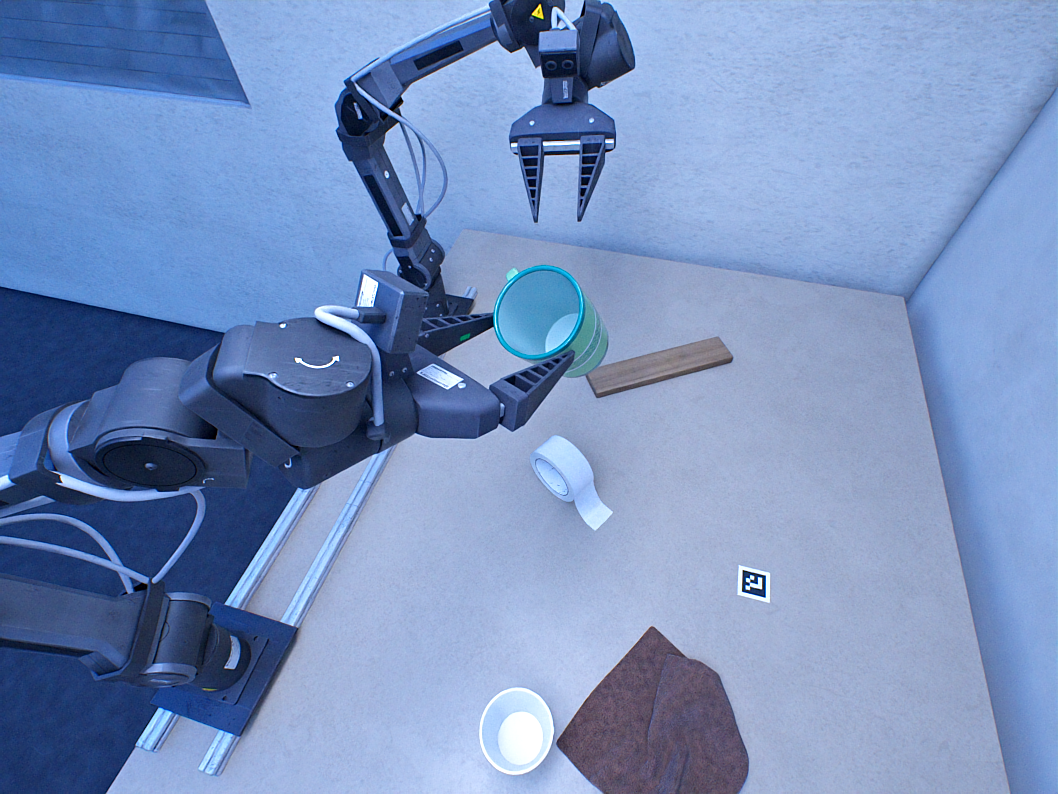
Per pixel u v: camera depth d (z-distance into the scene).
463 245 1.246
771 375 0.984
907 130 0.938
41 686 1.317
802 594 0.735
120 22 1.212
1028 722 0.648
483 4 0.962
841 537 0.786
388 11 1.014
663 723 0.621
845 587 0.740
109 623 0.503
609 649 0.694
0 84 1.408
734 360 1.008
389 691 0.667
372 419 0.337
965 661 0.680
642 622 0.715
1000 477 0.783
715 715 0.623
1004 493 0.768
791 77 0.923
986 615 0.754
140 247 1.795
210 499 1.635
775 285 1.142
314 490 0.838
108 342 2.067
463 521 0.810
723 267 1.252
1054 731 0.611
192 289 1.905
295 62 1.142
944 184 0.989
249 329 0.275
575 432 0.910
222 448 0.290
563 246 1.239
